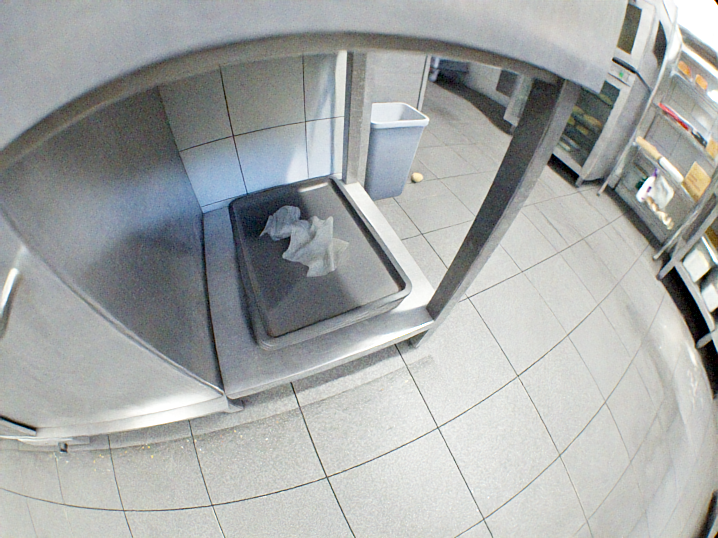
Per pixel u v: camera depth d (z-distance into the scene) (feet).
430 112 5.900
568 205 3.968
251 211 2.185
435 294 1.696
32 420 0.861
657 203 3.602
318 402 2.037
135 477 1.423
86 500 1.095
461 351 2.337
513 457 1.703
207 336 1.576
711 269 1.976
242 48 0.316
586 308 2.627
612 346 2.281
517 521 1.319
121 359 0.778
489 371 2.210
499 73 6.890
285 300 1.692
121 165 0.856
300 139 2.332
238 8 0.208
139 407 1.207
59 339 0.552
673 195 3.061
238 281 1.941
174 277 1.298
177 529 1.223
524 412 1.946
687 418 1.336
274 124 2.114
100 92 0.252
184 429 1.786
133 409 1.204
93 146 0.628
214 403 1.463
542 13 0.281
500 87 7.150
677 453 1.085
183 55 0.284
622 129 3.092
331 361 1.618
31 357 0.526
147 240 1.045
